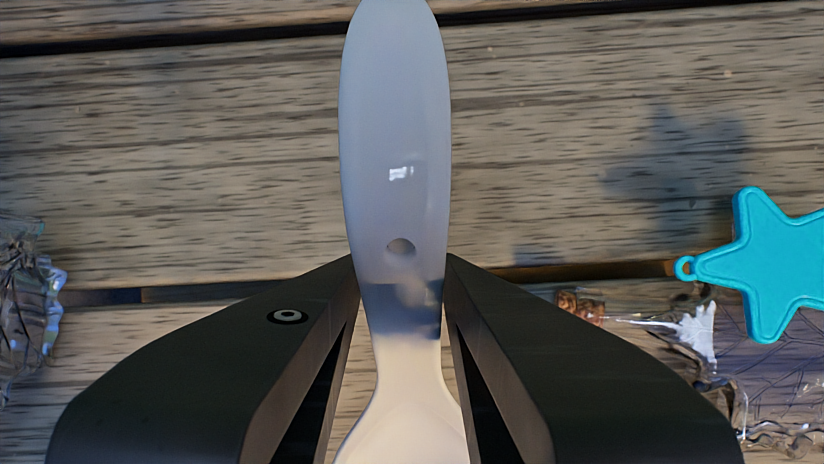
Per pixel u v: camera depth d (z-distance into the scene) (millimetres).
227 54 339
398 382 151
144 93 341
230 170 335
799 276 277
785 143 319
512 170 326
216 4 341
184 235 334
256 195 333
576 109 326
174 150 338
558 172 325
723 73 323
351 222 120
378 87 119
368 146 118
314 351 103
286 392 87
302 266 330
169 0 343
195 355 87
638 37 326
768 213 281
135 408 73
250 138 336
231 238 333
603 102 325
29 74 345
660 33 326
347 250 329
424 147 118
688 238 319
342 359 130
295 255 330
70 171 340
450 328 137
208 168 336
